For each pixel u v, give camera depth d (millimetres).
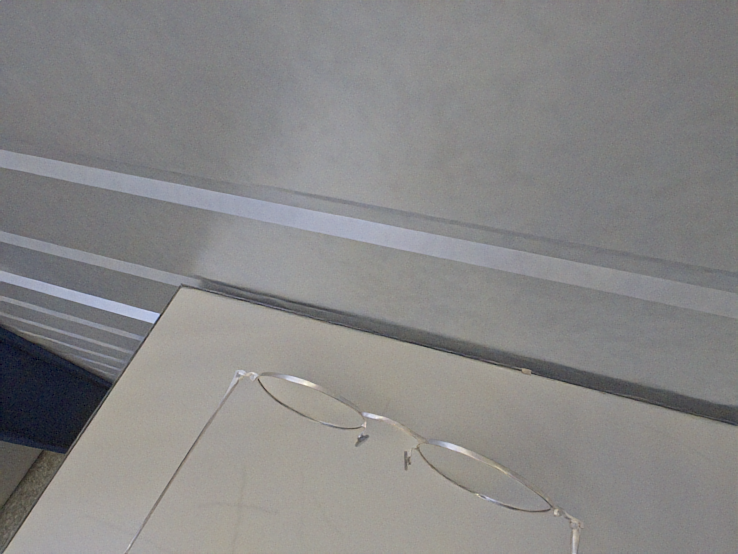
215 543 148
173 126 120
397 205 121
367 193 120
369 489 157
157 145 130
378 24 78
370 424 172
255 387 184
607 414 171
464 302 157
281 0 80
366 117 98
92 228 202
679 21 64
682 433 166
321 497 156
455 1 71
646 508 151
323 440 169
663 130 80
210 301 213
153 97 113
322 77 92
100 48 104
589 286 127
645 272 120
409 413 174
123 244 208
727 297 118
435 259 139
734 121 74
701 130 77
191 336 201
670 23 65
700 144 80
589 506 152
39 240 253
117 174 160
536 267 129
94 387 919
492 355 198
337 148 109
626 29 67
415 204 118
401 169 108
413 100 90
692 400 179
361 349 193
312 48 87
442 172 105
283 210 146
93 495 159
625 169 89
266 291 205
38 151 163
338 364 189
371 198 122
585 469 159
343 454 165
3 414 724
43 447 739
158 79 107
